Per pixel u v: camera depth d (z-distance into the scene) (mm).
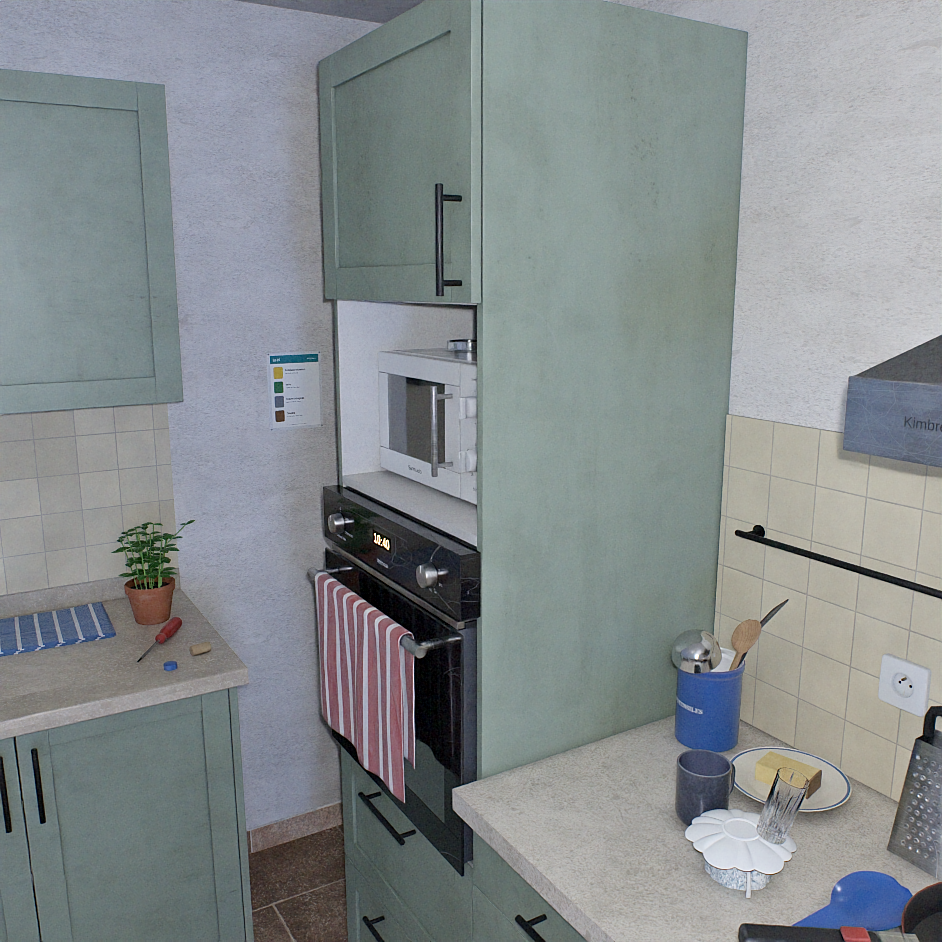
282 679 2744
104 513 2377
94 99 1899
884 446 902
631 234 1508
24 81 1824
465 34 1305
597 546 1589
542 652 1565
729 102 1572
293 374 2590
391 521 1656
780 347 1586
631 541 1630
